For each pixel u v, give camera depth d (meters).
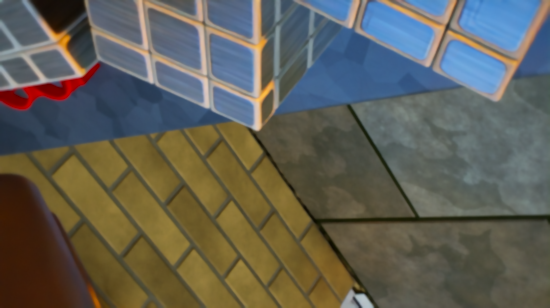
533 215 1.622
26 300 0.103
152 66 0.238
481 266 1.814
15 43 0.268
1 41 0.271
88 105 0.389
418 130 1.618
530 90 1.406
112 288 1.622
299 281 1.986
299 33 0.228
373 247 1.982
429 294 1.997
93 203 1.606
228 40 0.211
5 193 0.116
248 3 0.197
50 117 0.418
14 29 0.262
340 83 0.288
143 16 0.223
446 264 1.876
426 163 1.674
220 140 1.847
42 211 0.117
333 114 1.719
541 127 1.450
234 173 1.865
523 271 1.751
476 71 0.175
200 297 1.774
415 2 0.171
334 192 1.911
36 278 0.106
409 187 1.755
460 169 1.633
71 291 0.107
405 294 2.053
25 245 0.110
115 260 1.632
